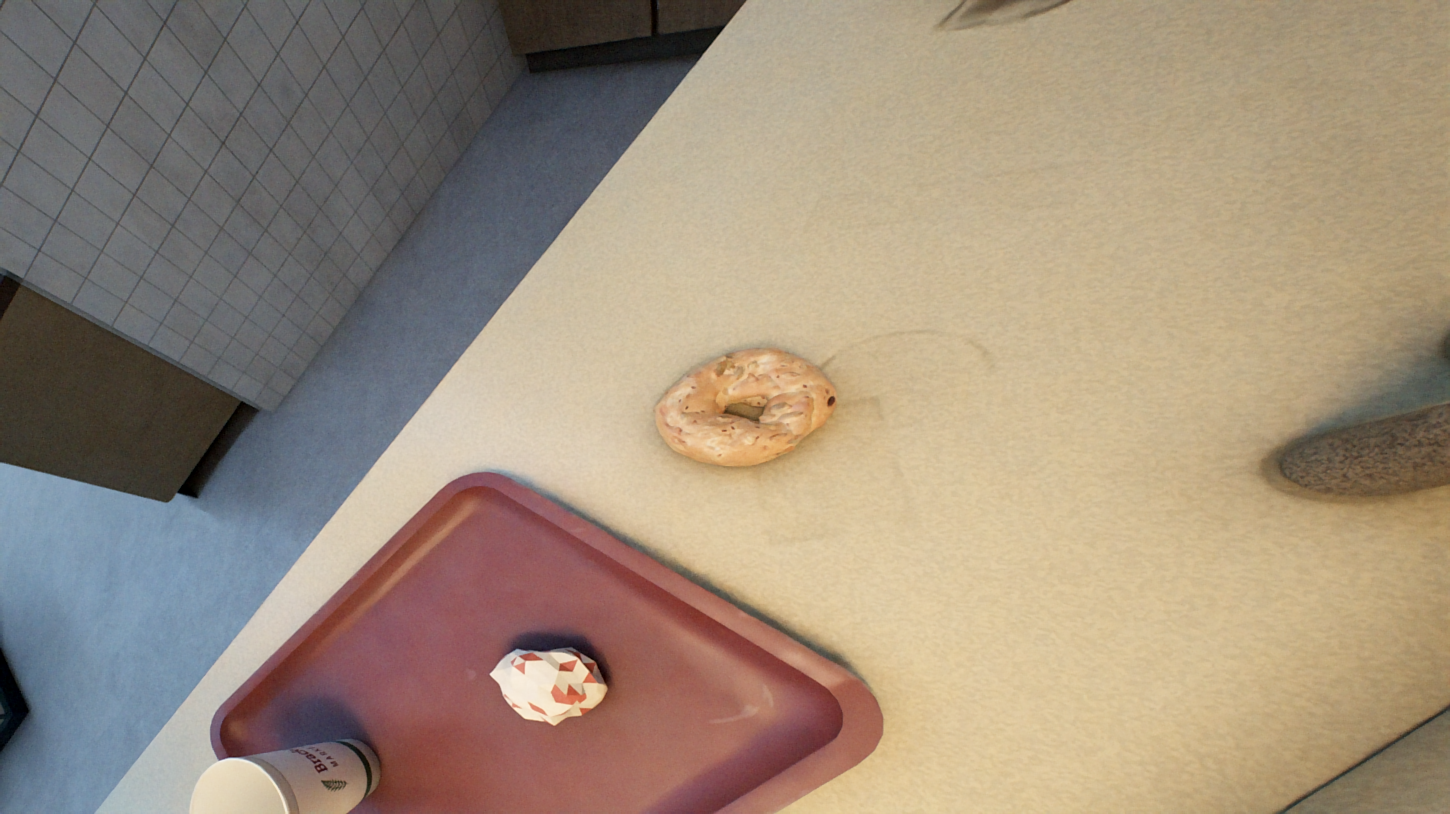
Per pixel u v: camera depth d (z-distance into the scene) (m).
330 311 1.810
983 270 0.239
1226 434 0.191
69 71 1.025
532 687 0.255
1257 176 0.201
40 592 2.680
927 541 0.229
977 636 0.214
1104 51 0.233
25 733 2.444
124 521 2.379
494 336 0.379
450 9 1.395
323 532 0.429
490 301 1.523
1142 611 0.193
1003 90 0.249
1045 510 0.212
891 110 0.273
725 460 0.261
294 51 1.237
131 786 0.491
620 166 0.353
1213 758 0.178
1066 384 0.216
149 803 0.472
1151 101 0.221
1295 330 0.188
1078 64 0.236
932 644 0.221
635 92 1.412
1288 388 0.186
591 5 1.304
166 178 1.245
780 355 0.249
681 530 0.283
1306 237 0.191
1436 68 0.184
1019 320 0.228
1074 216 0.226
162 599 2.084
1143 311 0.209
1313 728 0.169
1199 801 0.177
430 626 0.350
